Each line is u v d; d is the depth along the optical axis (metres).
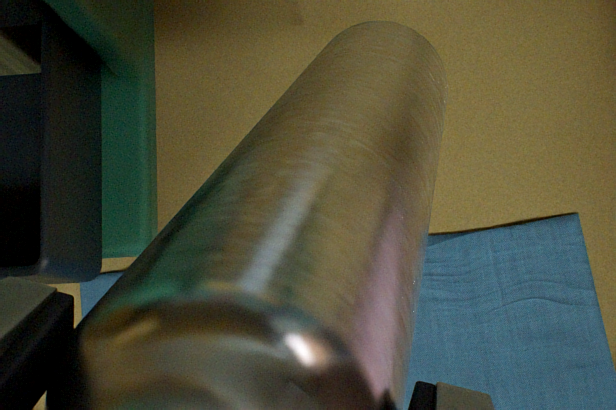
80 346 0.068
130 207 0.271
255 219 0.079
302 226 0.079
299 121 0.110
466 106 0.292
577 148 0.287
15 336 0.070
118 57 0.259
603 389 0.271
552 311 0.277
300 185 0.088
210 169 0.296
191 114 0.300
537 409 0.272
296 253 0.074
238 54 0.302
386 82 0.137
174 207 0.294
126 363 0.064
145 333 0.064
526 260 0.280
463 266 0.281
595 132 0.287
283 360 0.063
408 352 0.084
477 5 0.299
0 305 0.072
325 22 0.302
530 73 0.293
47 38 0.229
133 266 0.077
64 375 0.068
